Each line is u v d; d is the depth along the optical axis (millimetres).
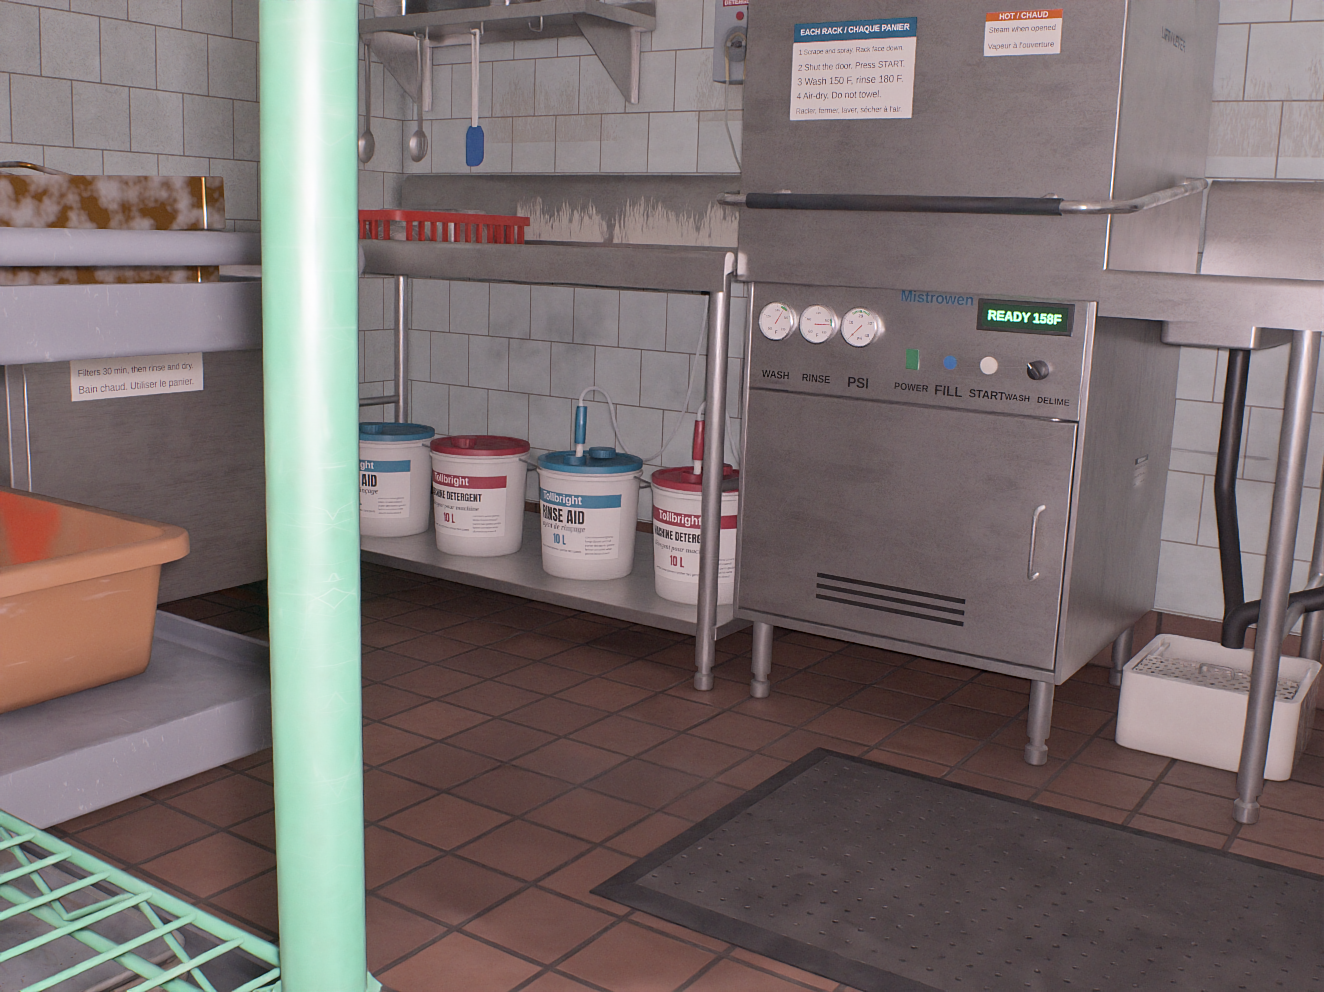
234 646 1216
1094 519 2337
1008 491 2299
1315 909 1840
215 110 3359
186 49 3261
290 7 322
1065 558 2266
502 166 3732
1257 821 2161
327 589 352
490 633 3064
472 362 3896
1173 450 2822
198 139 3330
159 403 2628
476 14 3326
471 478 3154
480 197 3753
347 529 353
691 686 2748
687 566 2831
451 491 3175
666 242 3427
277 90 326
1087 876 1928
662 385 3534
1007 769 2357
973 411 2386
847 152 2359
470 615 3204
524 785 2216
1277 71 2600
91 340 897
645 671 2834
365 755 2316
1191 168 2544
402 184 3914
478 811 2107
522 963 1664
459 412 3952
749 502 2595
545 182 3626
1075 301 2189
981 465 2320
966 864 1957
